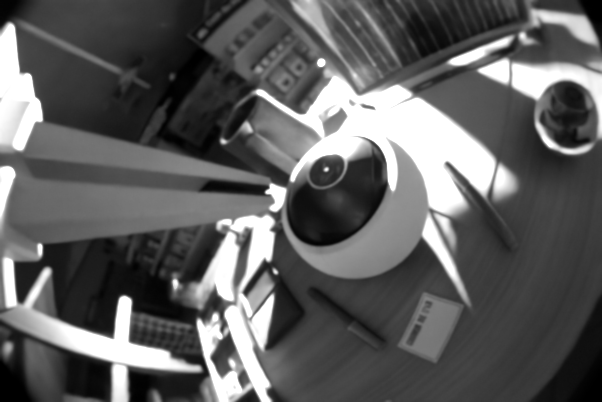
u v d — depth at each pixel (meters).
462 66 0.236
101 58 1.081
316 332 0.229
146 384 2.823
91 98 1.349
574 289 0.053
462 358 0.106
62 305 1.042
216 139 6.691
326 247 0.147
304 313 0.255
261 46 1.621
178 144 6.293
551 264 0.083
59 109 0.814
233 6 1.281
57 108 0.775
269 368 0.238
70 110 1.017
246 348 0.271
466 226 0.168
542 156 0.118
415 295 0.175
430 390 0.105
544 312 0.069
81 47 0.670
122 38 1.208
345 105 0.420
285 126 0.282
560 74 0.096
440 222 0.193
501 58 0.181
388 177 0.142
